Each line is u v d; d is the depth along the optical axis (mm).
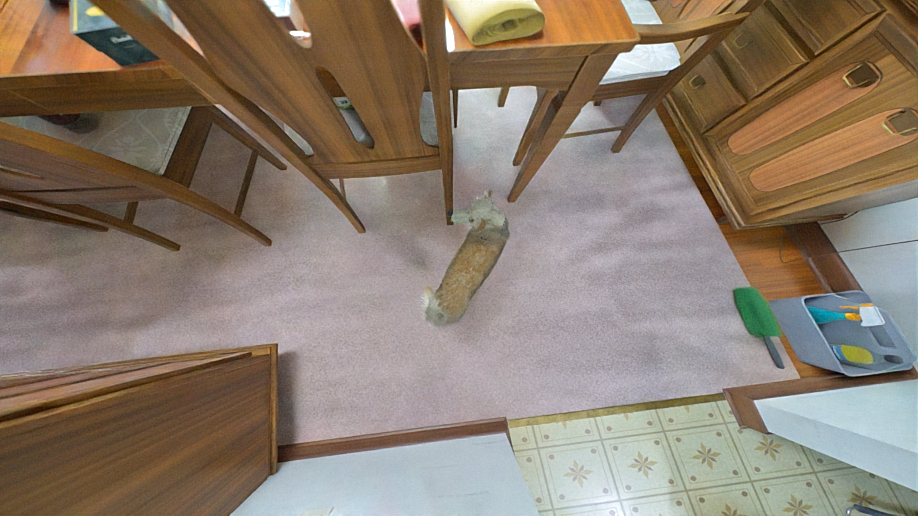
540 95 819
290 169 1192
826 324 947
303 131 551
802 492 835
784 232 1118
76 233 1095
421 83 448
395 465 713
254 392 723
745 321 987
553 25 432
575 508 821
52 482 357
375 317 995
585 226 1111
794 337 961
